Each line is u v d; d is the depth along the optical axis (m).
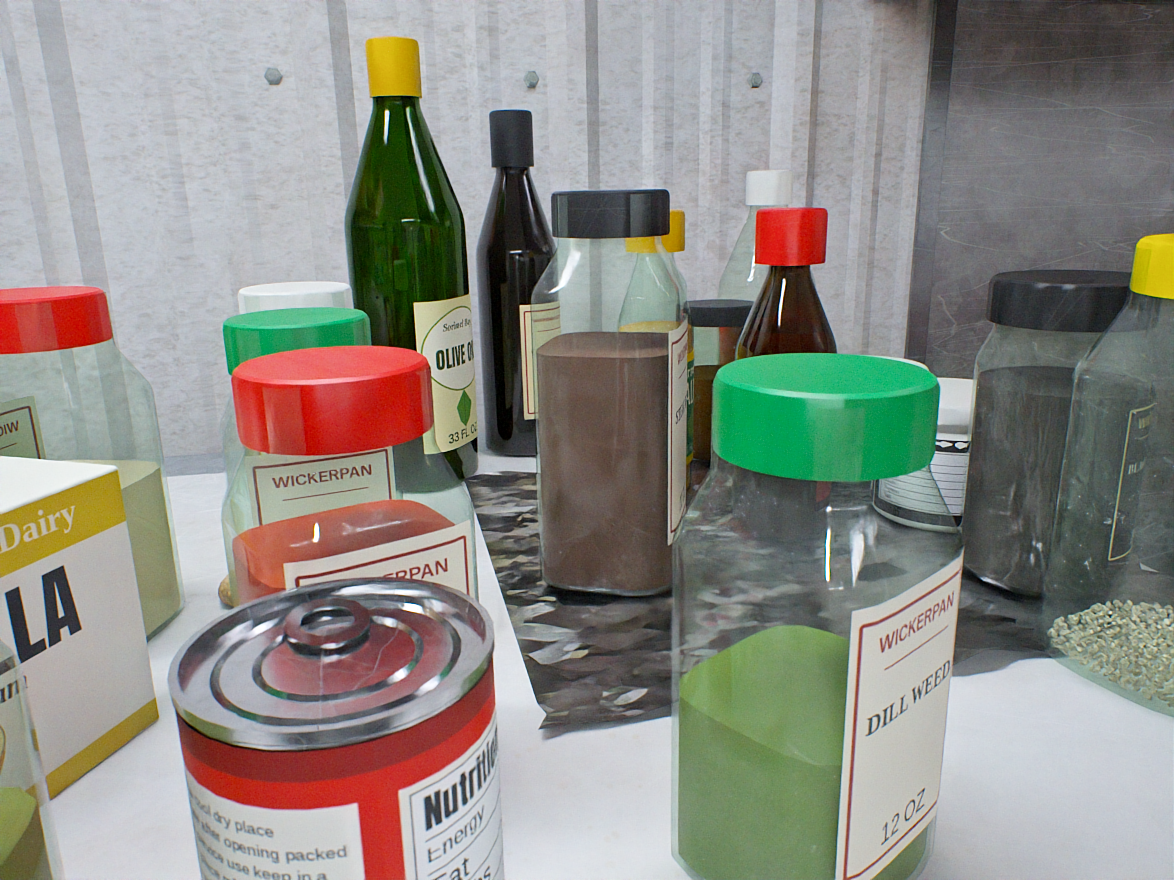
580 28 0.840
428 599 0.255
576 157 0.869
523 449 0.754
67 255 0.795
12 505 0.320
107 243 0.814
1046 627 0.457
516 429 0.750
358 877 0.200
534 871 0.303
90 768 0.359
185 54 0.789
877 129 0.943
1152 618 0.447
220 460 0.770
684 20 0.874
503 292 0.722
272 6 0.794
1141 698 0.396
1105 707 0.390
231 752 0.192
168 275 0.829
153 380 0.853
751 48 0.895
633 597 0.498
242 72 0.802
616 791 0.341
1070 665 0.423
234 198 0.824
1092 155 1.004
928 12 0.922
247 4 0.789
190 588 0.523
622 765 0.356
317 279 0.860
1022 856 0.306
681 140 0.903
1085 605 0.479
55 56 0.761
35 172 0.777
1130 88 0.992
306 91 0.808
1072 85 0.976
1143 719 0.381
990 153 0.976
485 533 0.594
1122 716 0.383
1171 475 1.147
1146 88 0.997
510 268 0.716
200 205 0.822
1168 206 1.042
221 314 0.851
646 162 0.900
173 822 0.330
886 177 0.962
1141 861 0.303
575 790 0.342
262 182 0.829
